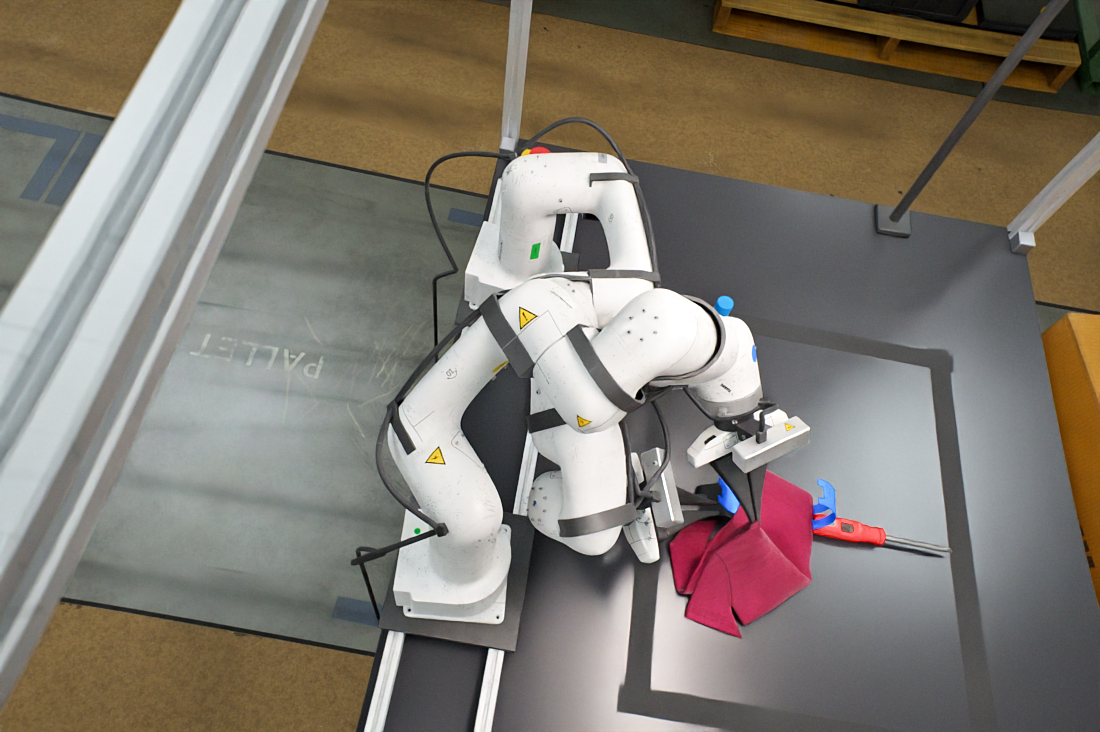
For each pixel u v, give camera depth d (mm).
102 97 2476
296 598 1828
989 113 2857
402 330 2196
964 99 2880
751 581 1103
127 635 1753
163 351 230
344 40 2709
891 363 1357
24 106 2431
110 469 213
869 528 1181
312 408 2057
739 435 988
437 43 2750
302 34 295
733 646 1103
